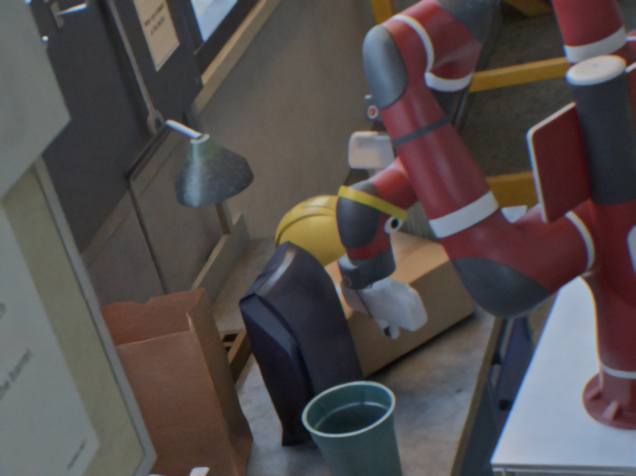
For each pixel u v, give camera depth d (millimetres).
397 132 2130
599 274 2204
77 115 2640
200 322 2499
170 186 3178
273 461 2597
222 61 3400
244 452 2632
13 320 1004
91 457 1094
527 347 3164
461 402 2546
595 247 2169
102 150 2721
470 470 2940
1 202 1001
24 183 1030
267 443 2655
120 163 2786
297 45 3981
